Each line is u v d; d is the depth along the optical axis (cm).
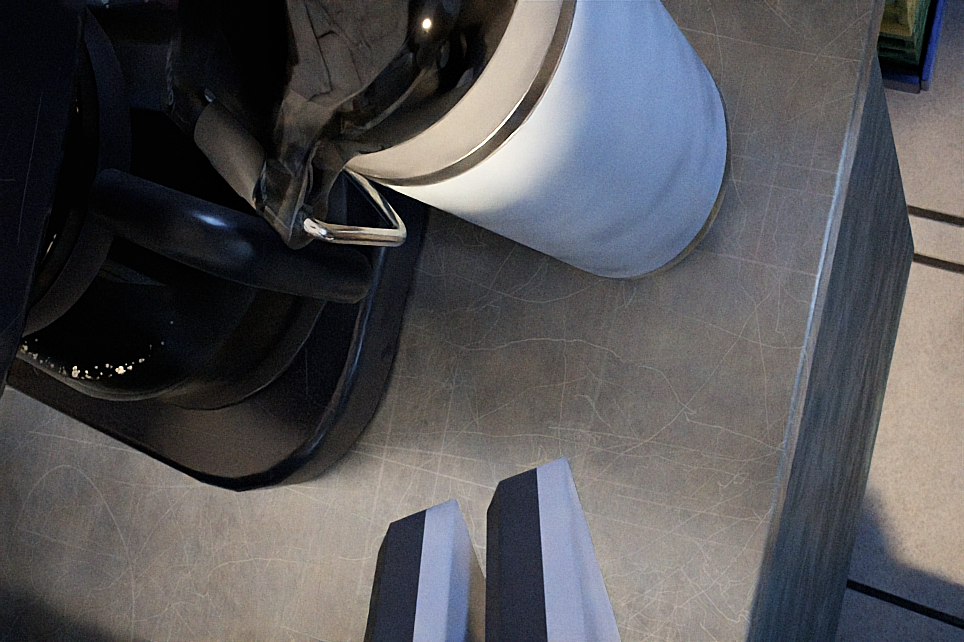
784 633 67.6
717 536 44.0
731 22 44.9
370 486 49.8
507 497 11.4
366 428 50.0
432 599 10.3
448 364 48.7
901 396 126.0
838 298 60.4
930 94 126.6
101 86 36.2
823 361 59.5
